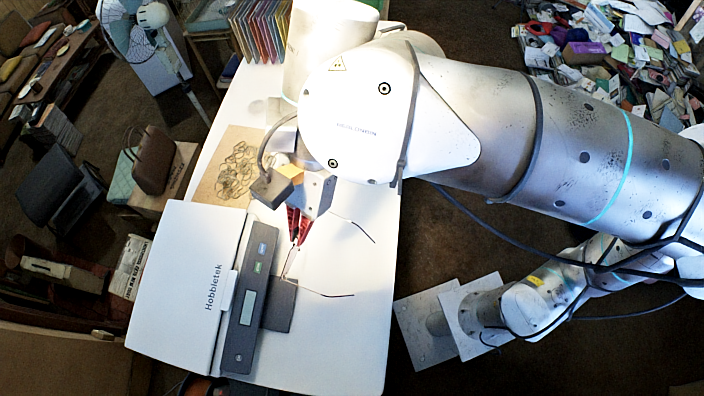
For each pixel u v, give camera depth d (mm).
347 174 229
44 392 706
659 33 1532
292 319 799
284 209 940
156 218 1336
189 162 1297
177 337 640
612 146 169
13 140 2203
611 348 1306
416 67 181
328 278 845
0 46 2058
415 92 181
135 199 1227
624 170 168
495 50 2310
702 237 159
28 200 1318
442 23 2474
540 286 517
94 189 1707
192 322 656
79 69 2262
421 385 1327
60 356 815
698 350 1197
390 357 1393
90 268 1609
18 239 1456
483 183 213
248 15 997
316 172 423
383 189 957
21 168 2023
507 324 585
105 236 1709
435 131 189
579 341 1348
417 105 184
